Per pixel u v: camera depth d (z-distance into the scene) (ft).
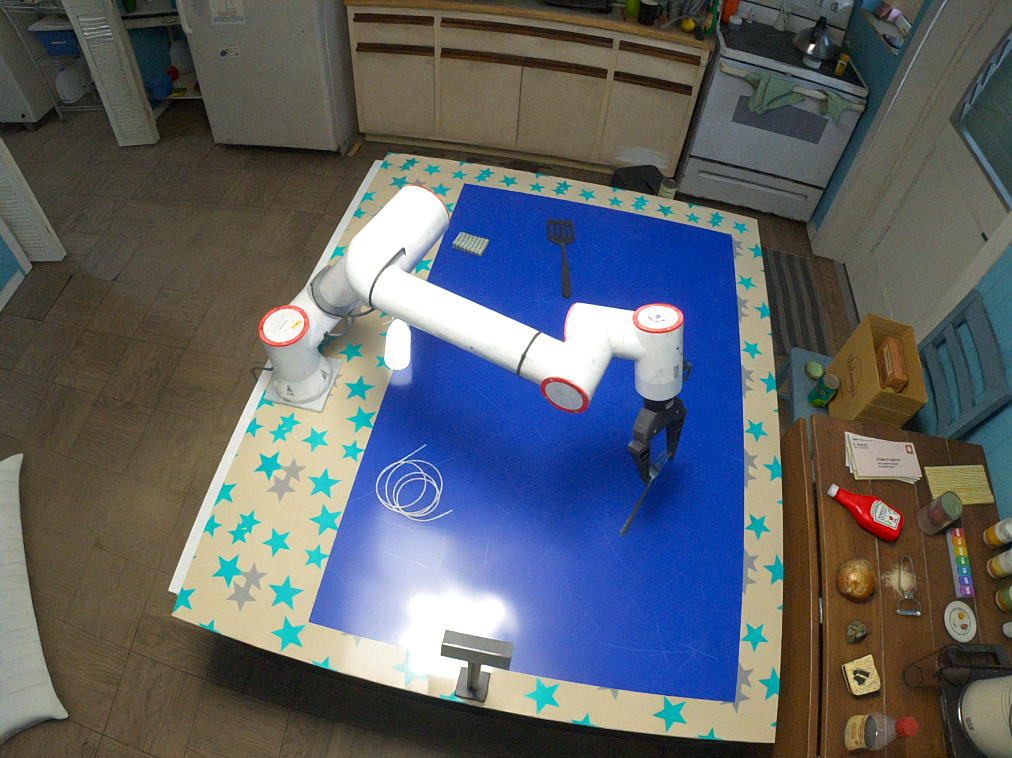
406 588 3.985
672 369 3.078
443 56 8.747
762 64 7.688
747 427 4.845
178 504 6.598
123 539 6.275
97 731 5.002
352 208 6.126
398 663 3.695
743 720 3.523
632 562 4.163
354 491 4.367
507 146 10.096
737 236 6.199
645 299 5.578
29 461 6.699
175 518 6.496
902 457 4.569
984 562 4.048
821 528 4.269
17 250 8.240
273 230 9.252
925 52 6.264
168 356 7.784
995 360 4.539
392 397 4.840
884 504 4.191
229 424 7.253
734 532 4.312
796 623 4.122
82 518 6.356
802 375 6.269
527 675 3.695
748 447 4.738
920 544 4.151
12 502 6.124
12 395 7.246
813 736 3.419
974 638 3.687
